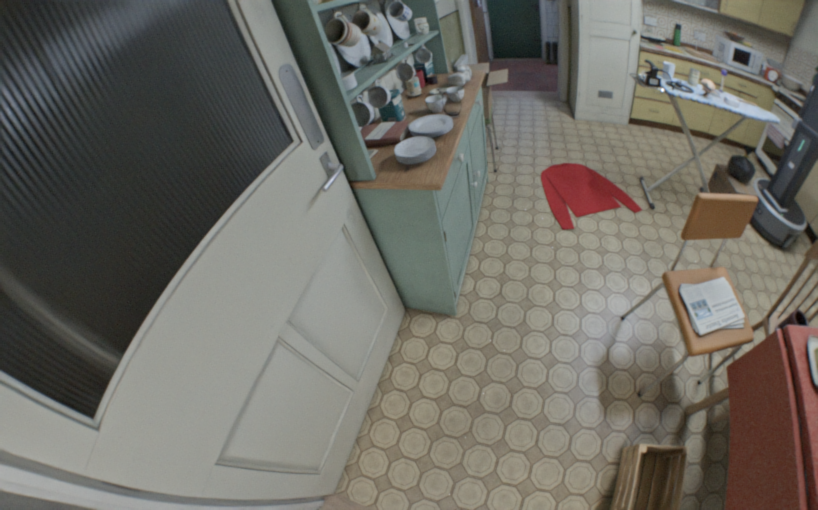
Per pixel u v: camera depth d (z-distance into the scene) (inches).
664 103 76.89
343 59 39.08
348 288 41.96
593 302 53.66
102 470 10.36
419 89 54.39
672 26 62.93
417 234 43.39
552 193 76.32
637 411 37.76
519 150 93.90
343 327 41.74
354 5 38.12
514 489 36.48
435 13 51.89
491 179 86.59
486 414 46.02
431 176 35.04
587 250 61.98
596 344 48.12
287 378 31.14
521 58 170.86
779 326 20.21
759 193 43.87
